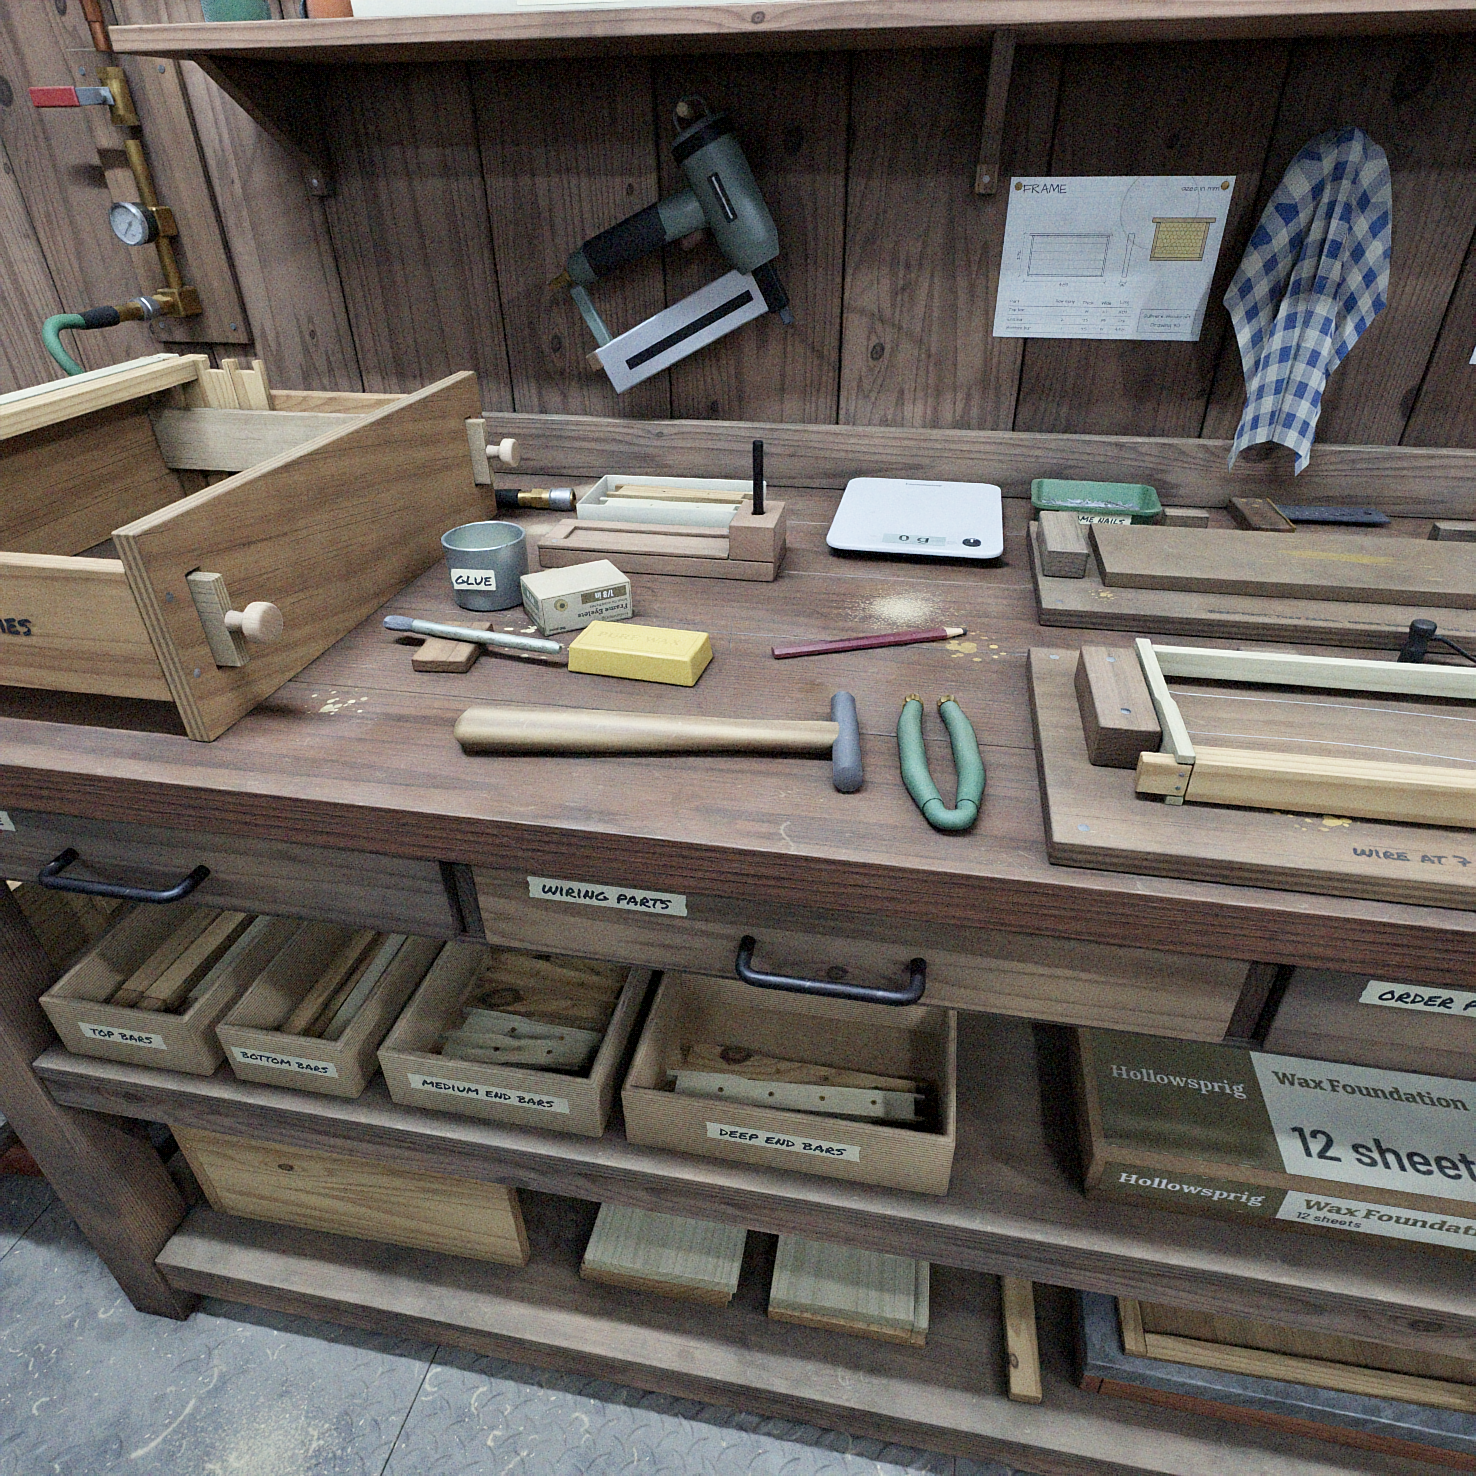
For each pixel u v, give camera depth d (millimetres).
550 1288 1058
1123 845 522
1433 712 638
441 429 918
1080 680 649
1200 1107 776
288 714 687
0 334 1253
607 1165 812
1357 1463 911
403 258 1103
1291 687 669
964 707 686
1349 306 900
